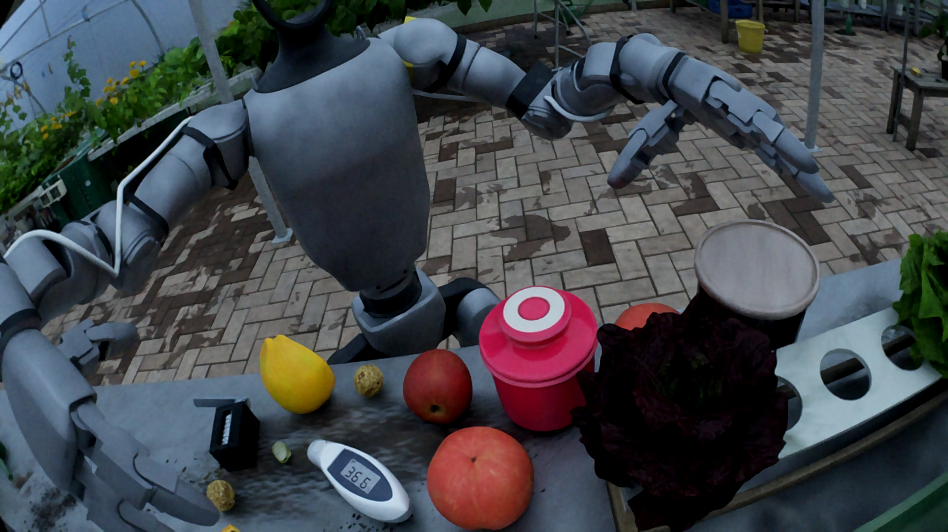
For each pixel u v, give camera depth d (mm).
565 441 428
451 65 570
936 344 278
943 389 338
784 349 347
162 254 2773
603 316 1702
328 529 393
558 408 407
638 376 269
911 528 256
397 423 474
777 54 3513
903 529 258
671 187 2216
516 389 396
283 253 2414
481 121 3150
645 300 1716
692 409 306
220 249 2612
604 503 375
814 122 2178
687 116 387
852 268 1592
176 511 207
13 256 204
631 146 417
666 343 308
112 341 267
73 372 192
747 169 2225
